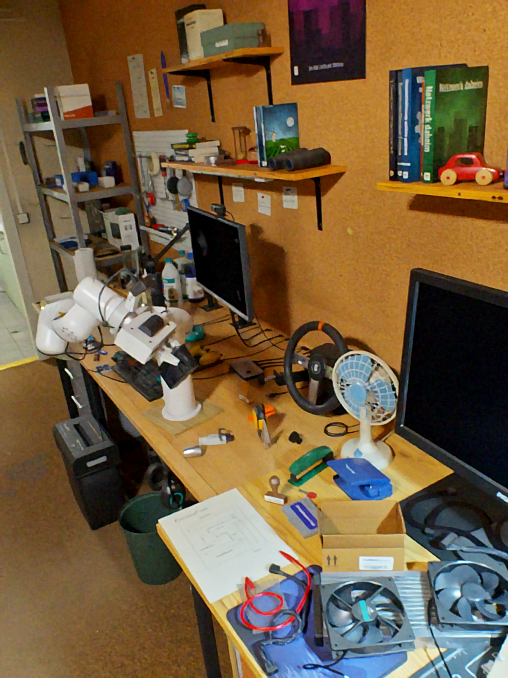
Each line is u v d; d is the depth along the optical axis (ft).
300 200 6.585
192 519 4.453
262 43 6.040
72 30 11.832
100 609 6.809
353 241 5.976
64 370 10.629
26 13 11.895
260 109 5.978
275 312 7.797
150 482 6.185
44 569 7.505
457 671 3.098
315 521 4.243
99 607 6.838
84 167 12.515
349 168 5.718
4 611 6.916
